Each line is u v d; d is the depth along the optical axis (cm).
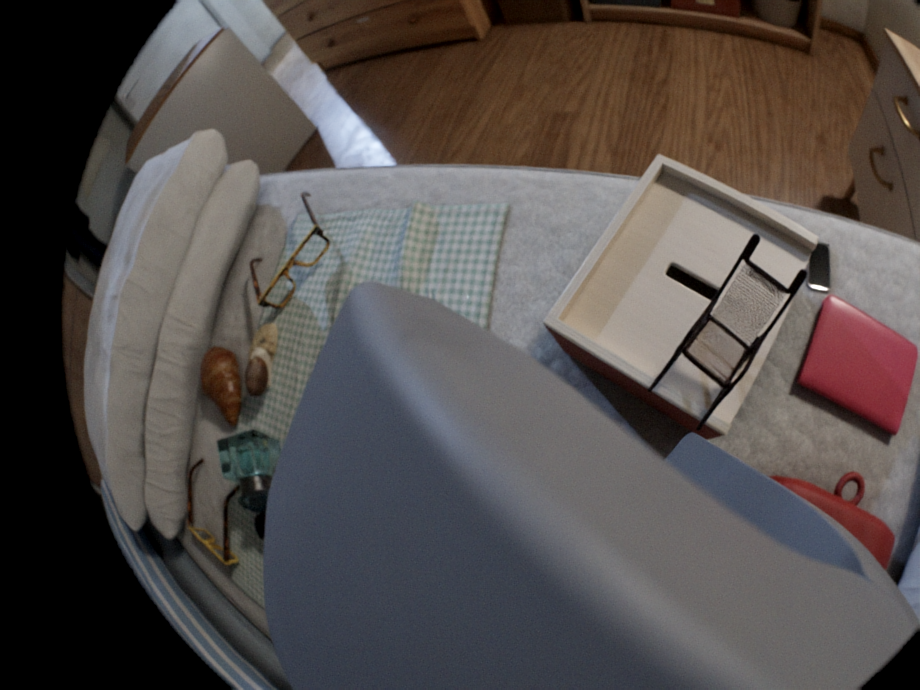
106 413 30.2
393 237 50.1
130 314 36.6
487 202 49.0
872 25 93.0
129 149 77.0
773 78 113.0
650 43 127.9
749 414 35.7
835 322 34.8
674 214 34.6
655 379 28.1
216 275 54.0
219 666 22.1
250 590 39.3
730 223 33.3
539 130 123.2
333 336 6.1
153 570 32.6
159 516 38.0
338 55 159.0
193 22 124.8
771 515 7.8
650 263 33.7
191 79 85.0
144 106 121.0
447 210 49.5
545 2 132.2
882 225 64.0
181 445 47.1
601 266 34.5
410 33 144.3
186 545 44.7
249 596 39.0
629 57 127.1
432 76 145.7
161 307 43.5
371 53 161.4
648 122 115.9
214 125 107.9
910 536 25.9
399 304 5.6
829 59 111.8
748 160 105.3
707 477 9.8
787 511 7.5
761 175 103.0
